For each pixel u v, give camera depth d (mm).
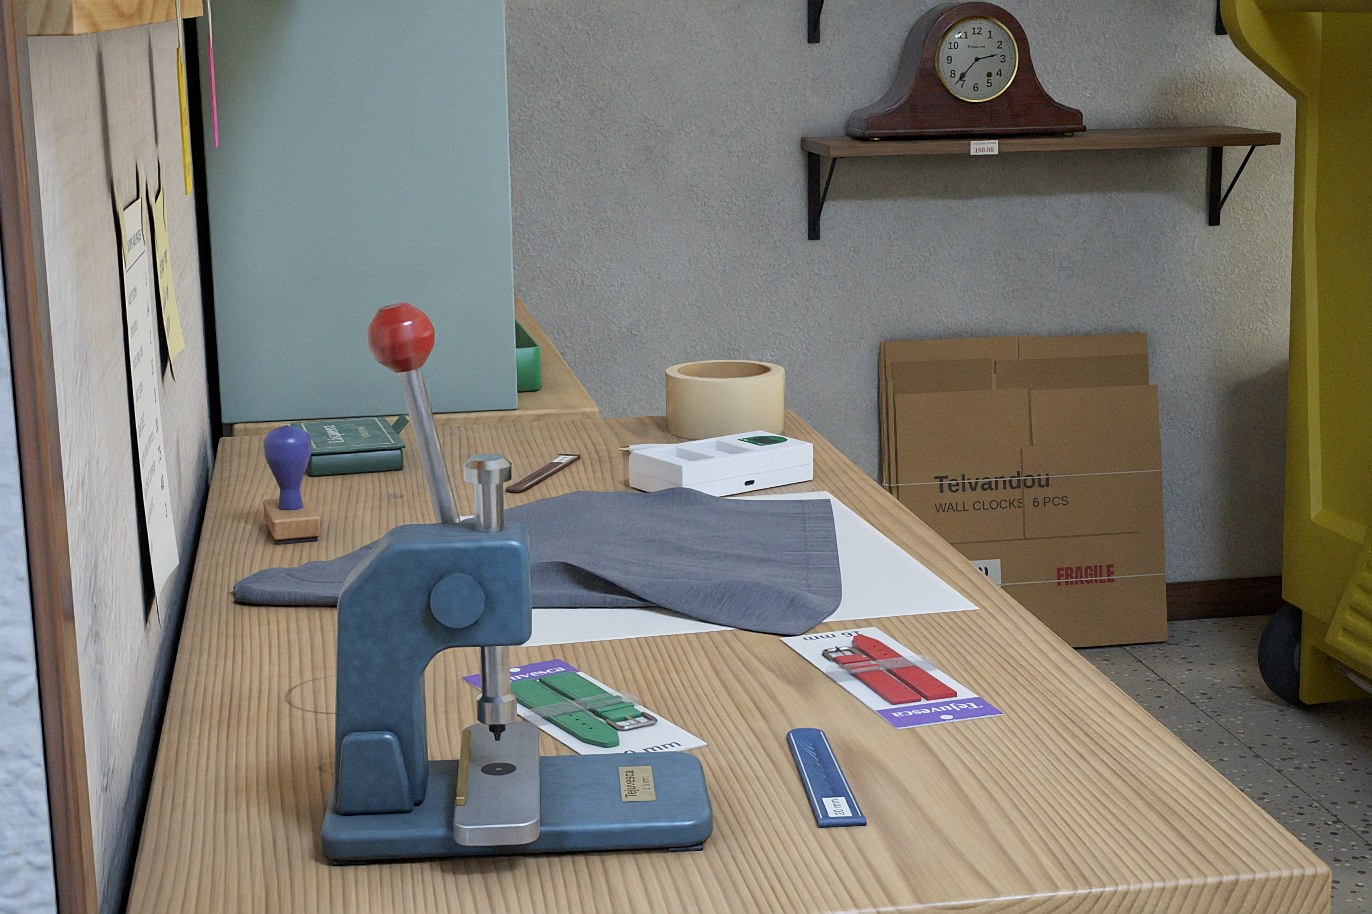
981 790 917
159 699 1130
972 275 3994
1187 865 836
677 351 3925
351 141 1705
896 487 3971
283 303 1723
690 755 922
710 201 3876
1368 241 3300
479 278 1746
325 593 1206
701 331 3925
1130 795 909
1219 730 3592
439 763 917
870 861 844
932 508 3970
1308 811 3234
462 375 1761
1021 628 1148
